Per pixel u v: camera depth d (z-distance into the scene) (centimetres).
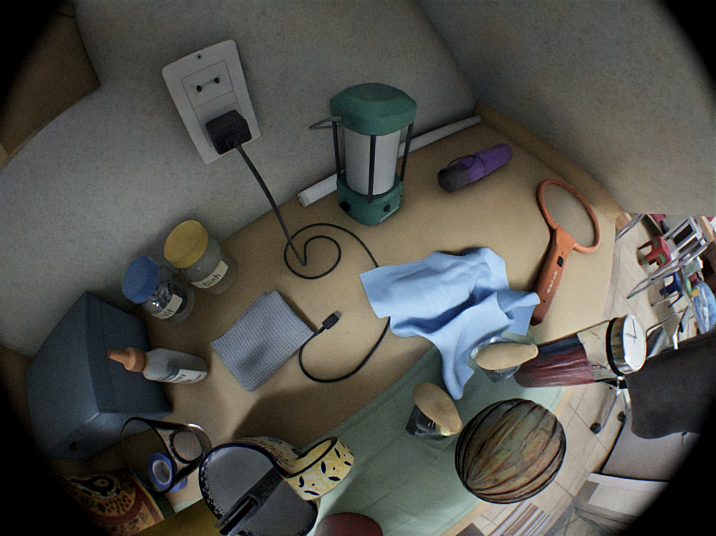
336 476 9.4
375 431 20.0
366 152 25.1
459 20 21.9
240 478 13.8
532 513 37.9
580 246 31.4
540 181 44.2
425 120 47.9
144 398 15.2
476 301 25.4
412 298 24.5
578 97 19.3
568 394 19.5
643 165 15.9
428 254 32.7
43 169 6.3
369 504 14.4
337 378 23.3
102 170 13.2
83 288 16.4
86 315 12.8
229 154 25.3
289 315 26.0
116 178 15.2
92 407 7.5
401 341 26.0
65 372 7.9
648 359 37.7
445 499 14.2
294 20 17.1
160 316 21.9
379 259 32.2
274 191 35.3
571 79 17.2
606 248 33.6
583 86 16.3
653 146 11.3
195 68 12.9
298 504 12.8
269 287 29.6
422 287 25.4
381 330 26.8
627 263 122.3
